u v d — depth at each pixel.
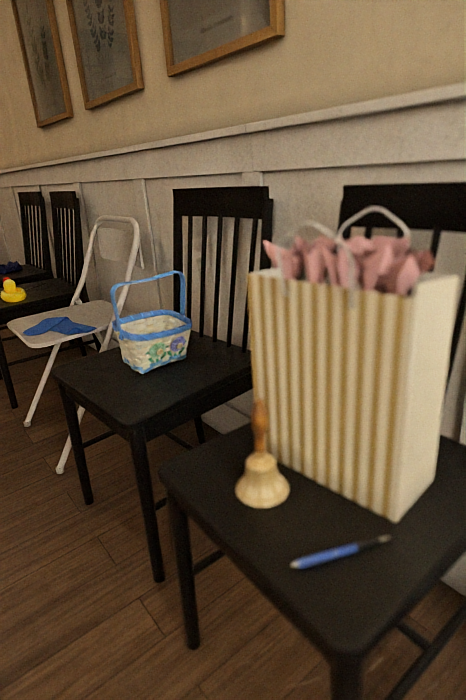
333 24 0.861
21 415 1.900
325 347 0.601
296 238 0.655
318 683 0.843
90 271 2.266
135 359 1.087
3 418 1.887
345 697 0.494
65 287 2.085
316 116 0.911
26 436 1.739
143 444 0.941
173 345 1.111
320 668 0.867
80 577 1.106
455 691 0.814
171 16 1.213
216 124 1.211
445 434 0.921
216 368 1.119
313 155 0.967
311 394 0.647
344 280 0.600
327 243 0.604
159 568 1.061
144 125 1.498
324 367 0.613
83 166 1.955
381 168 0.864
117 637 0.955
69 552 1.182
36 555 1.181
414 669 0.660
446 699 0.803
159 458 1.543
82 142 1.929
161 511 1.301
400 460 0.570
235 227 1.155
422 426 0.617
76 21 1.641
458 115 0.719
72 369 1.178
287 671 0.866
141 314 1.189
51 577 1.112
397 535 0.587
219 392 1.079
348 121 0.877
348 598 0.508
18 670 0.905
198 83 1.221
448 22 0.707
